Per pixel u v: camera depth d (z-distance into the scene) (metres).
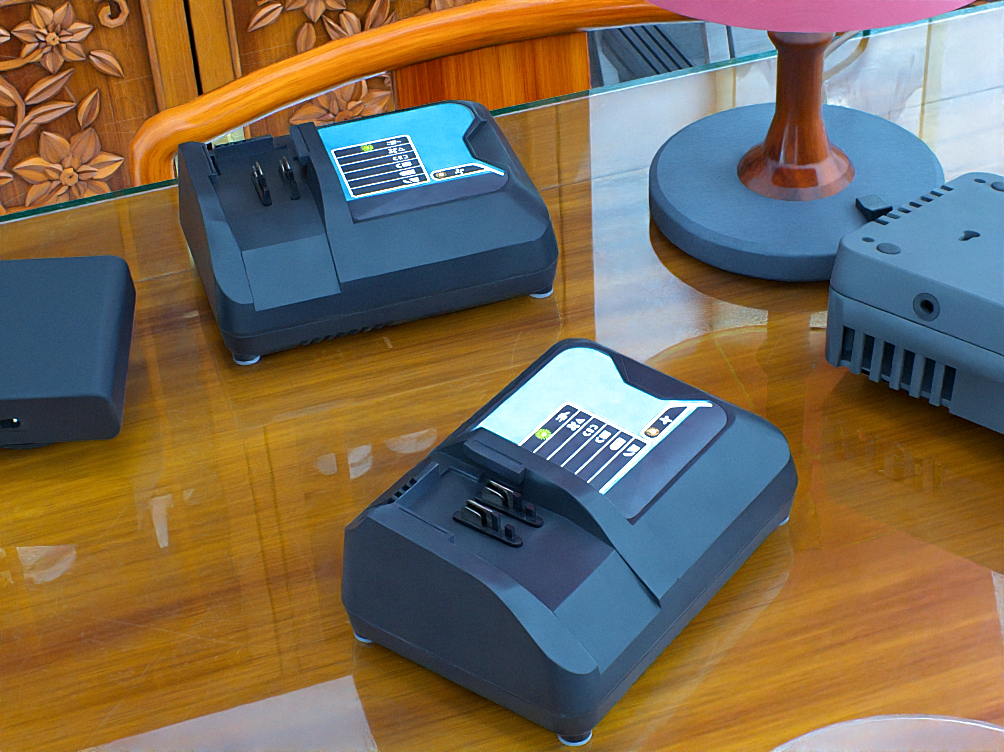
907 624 0.905
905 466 0.992
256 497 0.998
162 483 1.011
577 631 0.833
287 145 1.132
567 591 0.839
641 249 1.158
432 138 1.130
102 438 1.009
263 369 1.083
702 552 0.880
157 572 0.958
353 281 1.064
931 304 1.015
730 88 1.301
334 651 0.909
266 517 0.986
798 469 0.994
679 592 0.870
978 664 0.883
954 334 0.966
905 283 0.975
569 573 0.846
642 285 1.129
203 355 1.096
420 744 0.862
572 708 0.829
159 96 2.118
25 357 0.997
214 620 0.929
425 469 0.887
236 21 2.110
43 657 0.916
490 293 1.095
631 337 1.090
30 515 0.996
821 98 1.131
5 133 2.087
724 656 0.894
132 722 0.880
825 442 1.010
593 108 1.289
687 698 0.875
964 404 0.978
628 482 0.889
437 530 0.843
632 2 1.430
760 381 1.053
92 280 1.026
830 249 1.100
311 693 0.889
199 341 1.107
